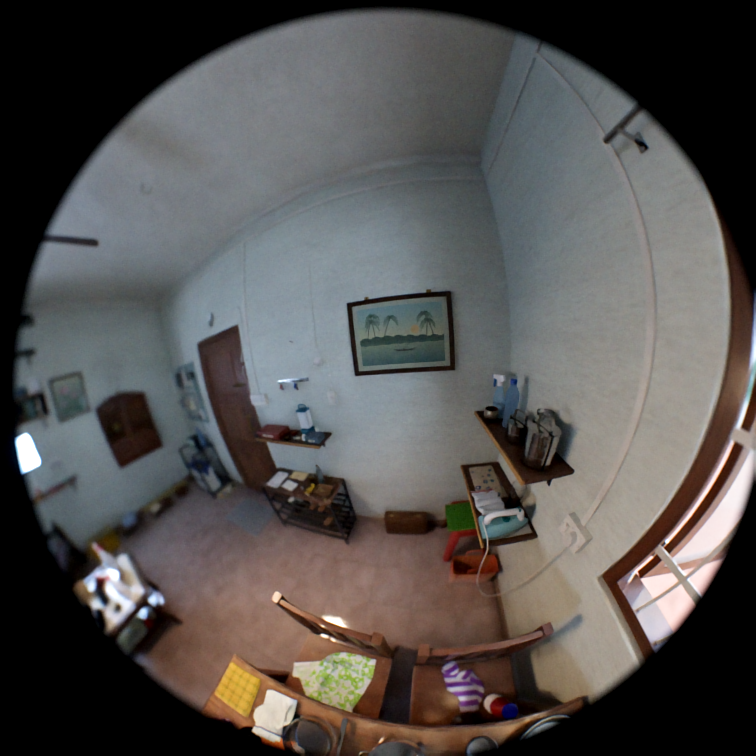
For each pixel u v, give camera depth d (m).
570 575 0.248
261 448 1.501
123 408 0.815
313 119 0.295
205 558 0.761
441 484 1.238
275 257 0.983
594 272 0.270
